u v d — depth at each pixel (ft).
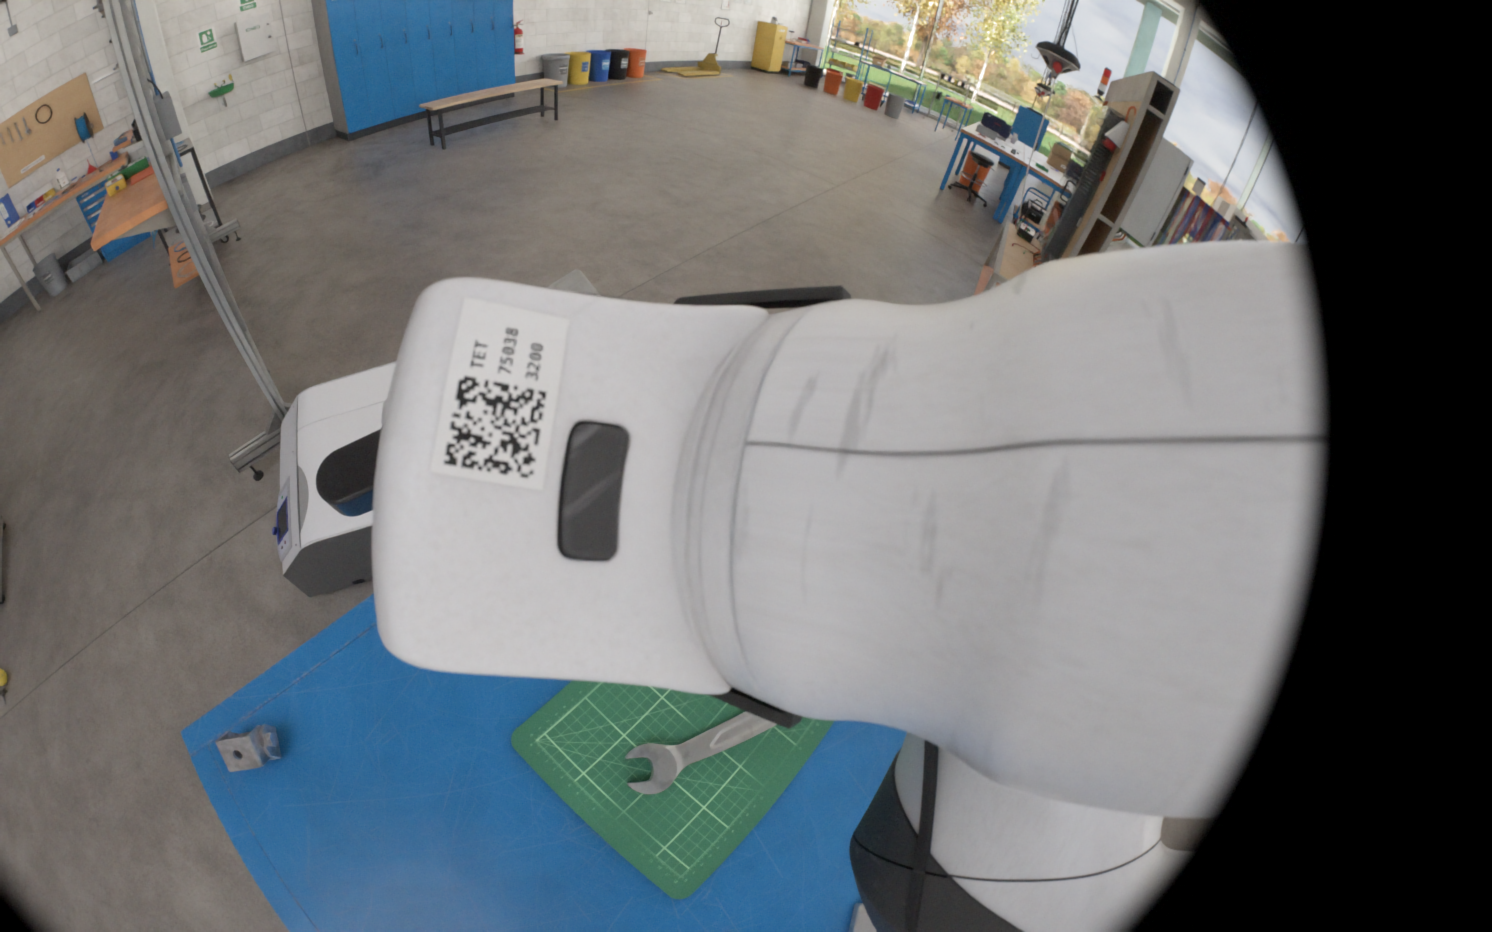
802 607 0.193
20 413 6.022
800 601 0.194
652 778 1.094
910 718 0.165
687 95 19.670
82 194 8.231
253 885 2.484
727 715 1.247
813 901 0.844
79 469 5.311
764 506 0.208
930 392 0.167
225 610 4.322
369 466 0.892
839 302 0.261
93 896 1.668
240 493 5.329
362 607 1.443
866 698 0.183
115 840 2.269
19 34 4.283
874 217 11.439
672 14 21.895
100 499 5.018
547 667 0.231
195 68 9.817
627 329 0.255
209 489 5.326
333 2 10.632
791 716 0.253
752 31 27.019
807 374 0.218
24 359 7.200
